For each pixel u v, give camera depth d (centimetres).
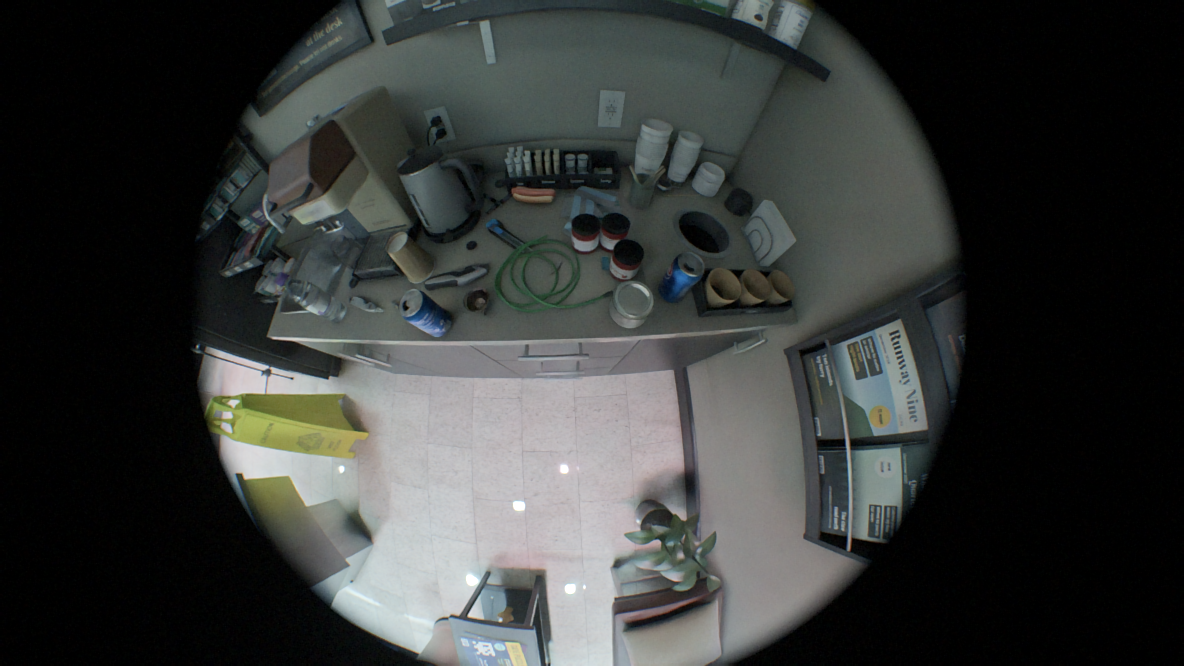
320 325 45.8
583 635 61.7
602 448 115.5
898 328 20.2
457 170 62.4
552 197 59.7
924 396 12.2
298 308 47.4
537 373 77.2
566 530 95.3
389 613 52.4
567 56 39.3
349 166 29.5
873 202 23.7
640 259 45.3
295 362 86.2
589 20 30.9
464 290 50.7
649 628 39.2
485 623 42.2
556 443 116.4
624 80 45.4
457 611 64.2
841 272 34.7
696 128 57.1
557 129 59.3
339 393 112.9
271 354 70.1
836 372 31.1
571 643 58.3
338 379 122.5
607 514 99.5
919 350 14.2
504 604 63.6
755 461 59.6
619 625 43.7
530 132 59.5
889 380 20.8
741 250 57.5
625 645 35.9
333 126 22.9
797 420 45.9
